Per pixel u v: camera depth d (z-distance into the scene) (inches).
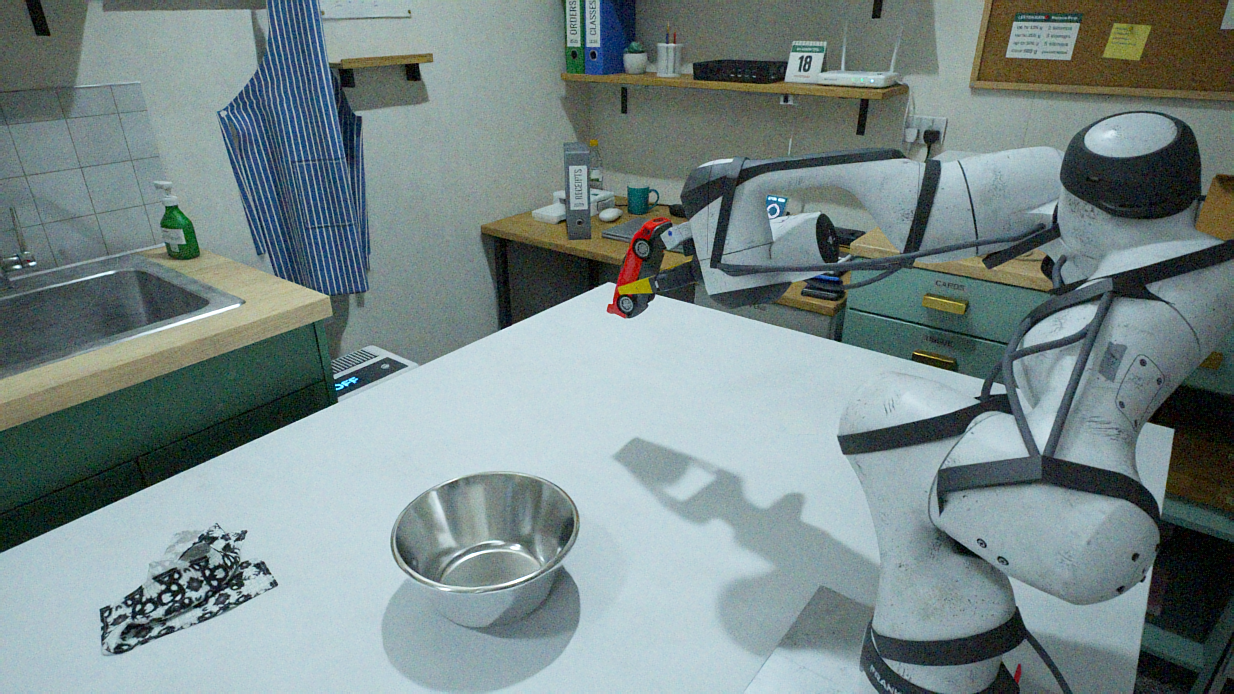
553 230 94.81
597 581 38.51
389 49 80.82
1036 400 24.20
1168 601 68.93
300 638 35.23
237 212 72.26
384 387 58.54
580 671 33.30
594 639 34.98
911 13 78.75
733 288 34.32
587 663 33.70
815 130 89.65
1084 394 21.63
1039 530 19.84
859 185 32.14
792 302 72.43
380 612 36.69
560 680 32.87
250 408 54.05
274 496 45.55
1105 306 22.89
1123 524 19.03
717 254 34.21
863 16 81.82
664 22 97.22
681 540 41.39
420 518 38.33
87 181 61.38
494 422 53.41
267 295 55.35
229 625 36.02
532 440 51.13
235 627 35.90
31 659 34.25
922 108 81.33
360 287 77.18
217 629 35.80
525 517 40.47
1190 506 60.46
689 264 41.56
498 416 54.19
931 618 23.95
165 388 48.81
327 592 37.99
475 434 51.93
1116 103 70.52
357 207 82.53
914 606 24.26
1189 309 22.79
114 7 60.00
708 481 46.50
